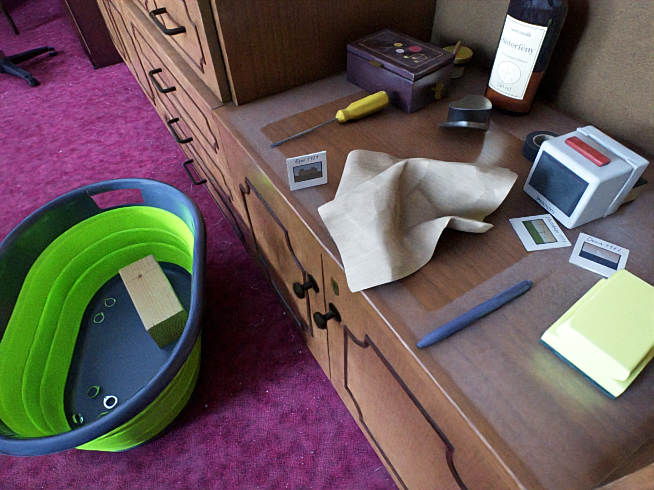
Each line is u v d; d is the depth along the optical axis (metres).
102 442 0.697
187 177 1.360
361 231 0.422
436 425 0.410
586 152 0.432
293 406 0.849
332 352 0.675
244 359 0.923
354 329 0.515
